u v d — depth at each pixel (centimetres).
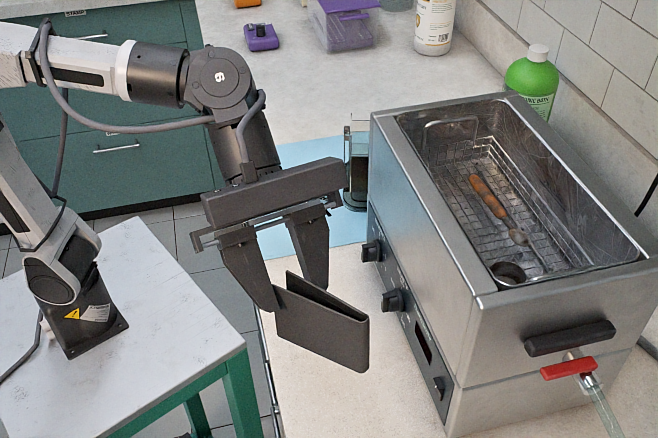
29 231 69.6
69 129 195.0
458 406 61.5
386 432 68.6
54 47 55.2
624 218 58.3
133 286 90.1
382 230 77.5
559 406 67.7
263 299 55.1
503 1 124.5
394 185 68.8
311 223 57.2
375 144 73.6
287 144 110.9
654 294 56.0
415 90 125.0
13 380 78.3
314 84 127.5
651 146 90.0
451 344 59.3
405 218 66.9
